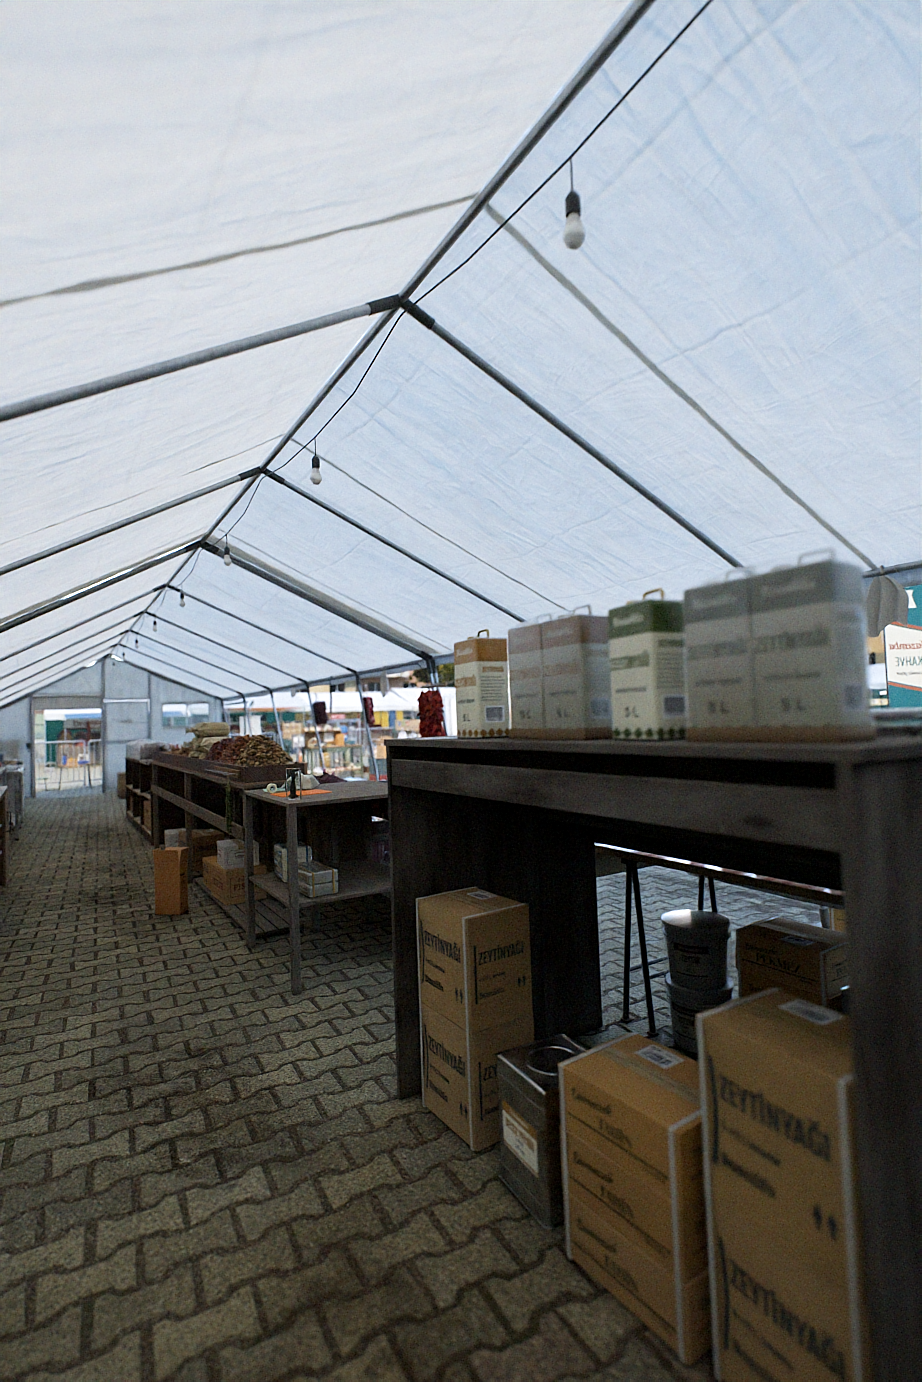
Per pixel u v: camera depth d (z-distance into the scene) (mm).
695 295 2232
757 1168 1244
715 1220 1331
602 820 2380
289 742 17920
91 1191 1931
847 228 1889
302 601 6807
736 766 1548
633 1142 1465
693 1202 1385
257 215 1633
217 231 1609
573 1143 1619
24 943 4228
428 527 4400
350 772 16687
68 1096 2435
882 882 1045
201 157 1327
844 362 2270
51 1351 1436
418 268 2530
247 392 2808
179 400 2522
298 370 2950
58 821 9966
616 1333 1429
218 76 1135
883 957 1036
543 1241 1684
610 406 2895
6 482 2363
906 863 1085
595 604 4716
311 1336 1448
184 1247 1708
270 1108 2311
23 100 1001
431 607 5708
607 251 2203
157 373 2158
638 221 2072
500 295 2528
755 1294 1251
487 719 2055
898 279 1971
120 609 7889
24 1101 2413
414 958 2385
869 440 2566
